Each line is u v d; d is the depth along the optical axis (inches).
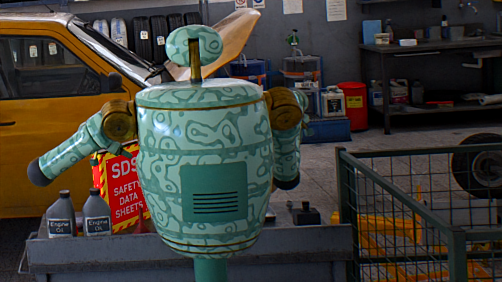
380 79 278.11
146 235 83.38
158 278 85.03
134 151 96.75
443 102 256.96
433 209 101.05
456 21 273.61
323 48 279.36
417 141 243.66
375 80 278.33
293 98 70.99
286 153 74.28
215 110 65.15
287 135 71.67
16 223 193.70
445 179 199.60
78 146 73.79
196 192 65.33
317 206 186.35
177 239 68.33
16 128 153.42
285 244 81.83
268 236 81.96
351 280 102.29
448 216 101.10
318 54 279.73
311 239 81.49
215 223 66.02
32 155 153.08
